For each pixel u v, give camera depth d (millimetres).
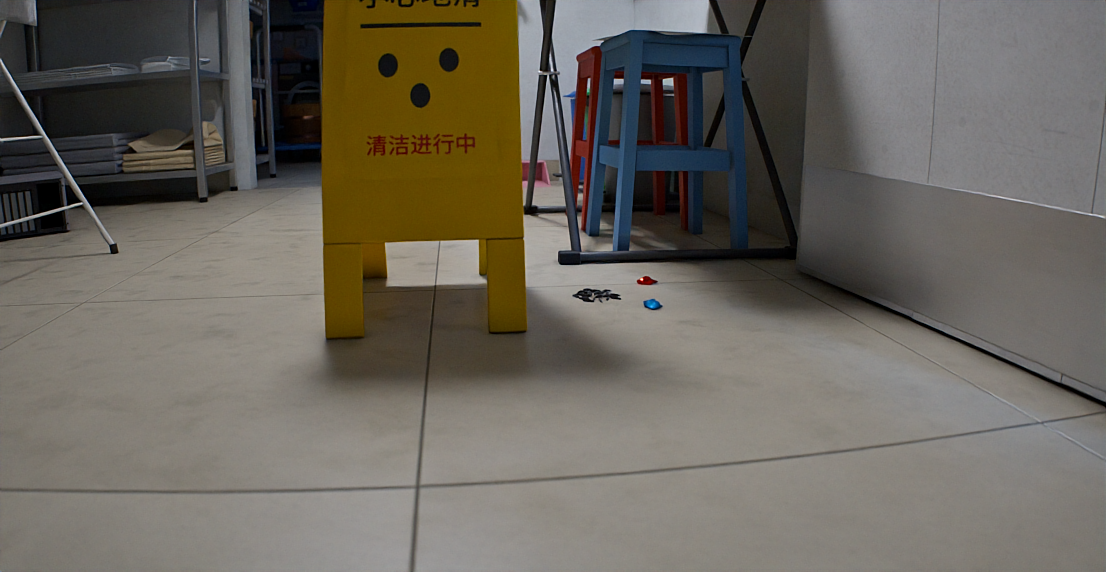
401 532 446
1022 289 708
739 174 1314
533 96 2761
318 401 655
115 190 2608
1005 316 736
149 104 2543
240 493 485
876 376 715
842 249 1058
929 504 463
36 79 2131
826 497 482
